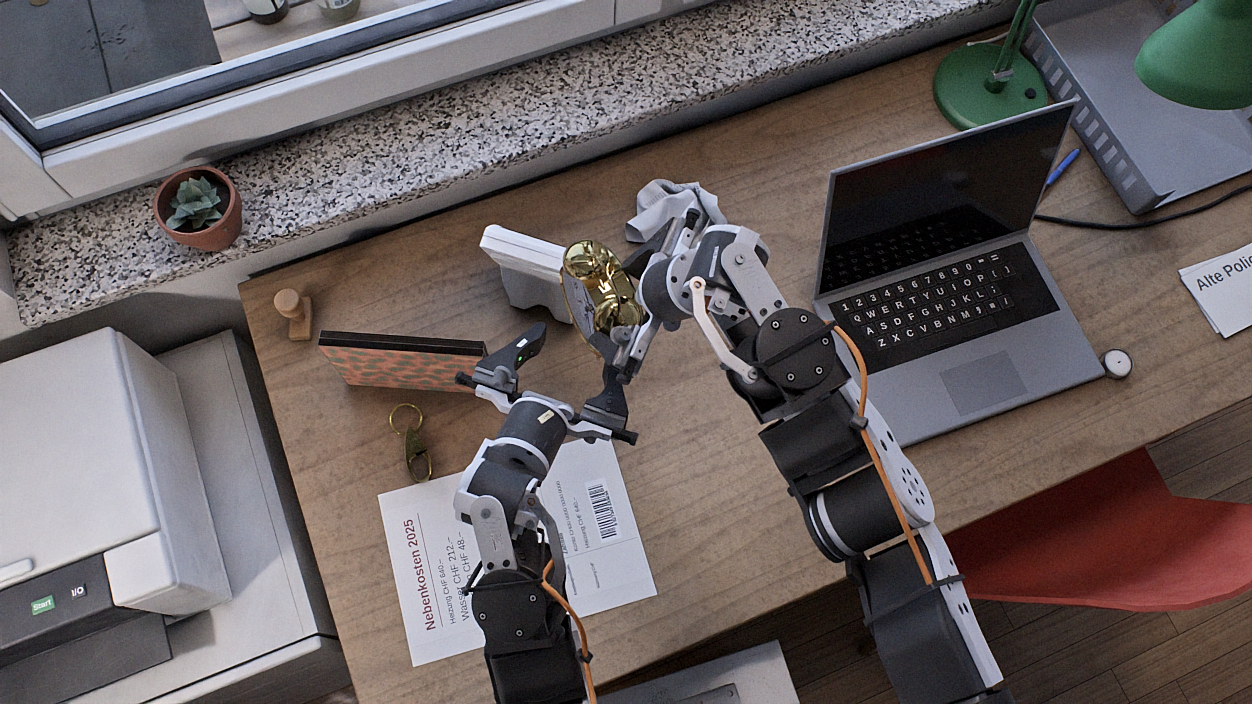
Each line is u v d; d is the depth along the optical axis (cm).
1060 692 175.5
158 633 110.4
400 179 115.1
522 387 117.3
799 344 67.8
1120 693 175.6
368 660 105.0
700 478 113.7
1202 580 111.9
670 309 77.1
